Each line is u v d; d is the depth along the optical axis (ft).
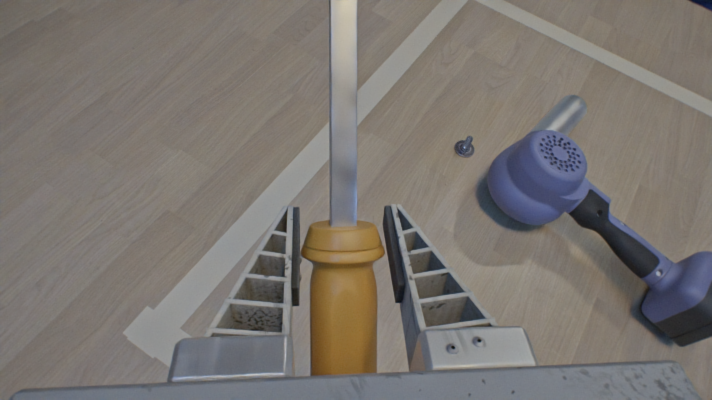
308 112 1.922
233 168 1.749
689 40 2.473
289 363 0.353
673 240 1.838
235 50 2.039
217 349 0.355
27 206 1.578
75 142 1.720
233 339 0.362
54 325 1.408
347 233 0.472
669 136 2.111
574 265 1.728
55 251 1.516
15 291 1.441
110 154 1.714
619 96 2.198
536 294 1.653
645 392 0.305
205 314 1.478
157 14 2.085
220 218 1.644
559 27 2.391
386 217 0.508
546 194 1.571
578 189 1.610
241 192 1.704
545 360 1.542
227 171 1.740
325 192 1.748
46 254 1.508
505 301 1.625
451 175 1.857
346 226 0.494
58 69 1.871
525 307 1.624
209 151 1.772
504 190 1.636
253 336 0.367
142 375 1.371
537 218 1.633
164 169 1.711
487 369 0.314
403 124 1.954
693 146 2.100
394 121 1.956
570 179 1.532
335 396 0.293
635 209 1.888
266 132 1.848
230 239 1.610
